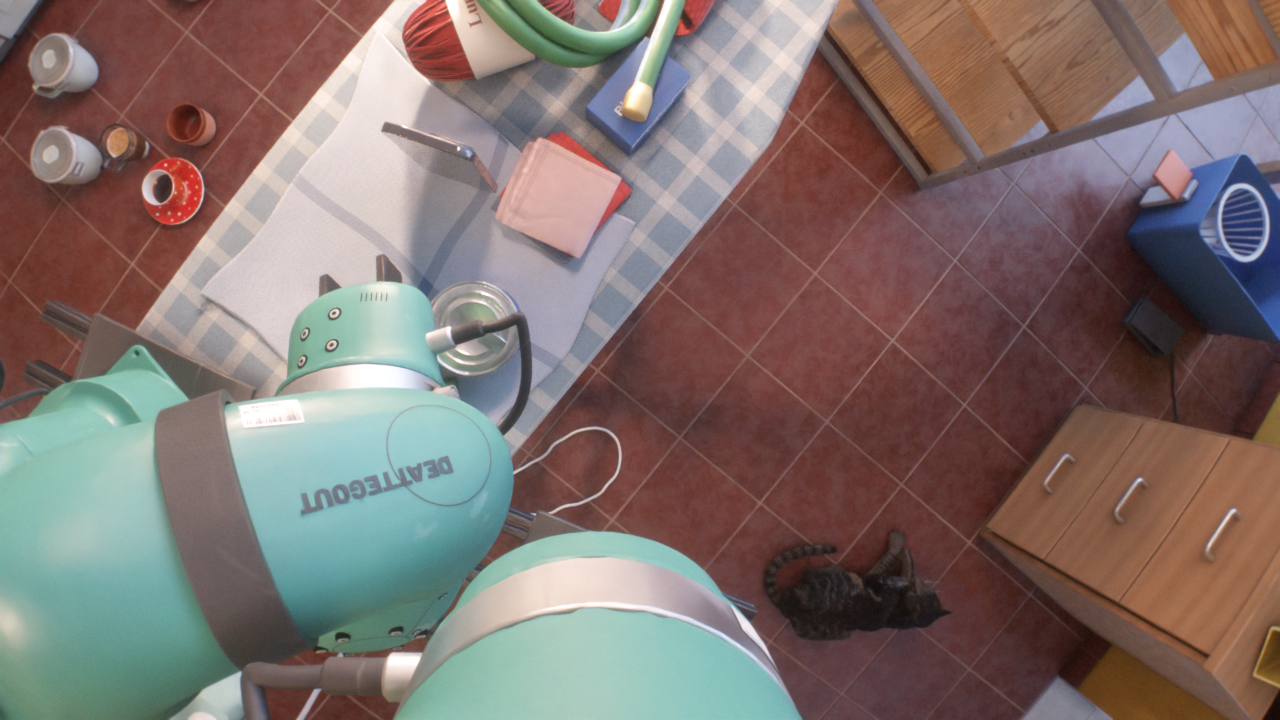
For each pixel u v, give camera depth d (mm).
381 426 203
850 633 1510
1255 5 590
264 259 593
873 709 1582
